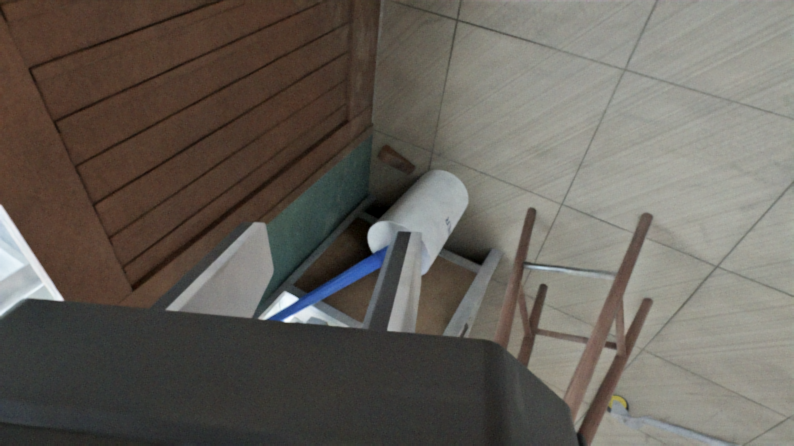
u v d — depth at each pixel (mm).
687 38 929
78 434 67
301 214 1295
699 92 973
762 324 1202
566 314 1527
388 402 67
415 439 62
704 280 1214
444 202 1337
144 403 68
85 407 68
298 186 1221
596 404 1053
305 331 80
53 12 561
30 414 68
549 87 1124
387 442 62
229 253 128
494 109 1232
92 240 728
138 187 776
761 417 1374
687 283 1242
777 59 878
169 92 758
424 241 1227
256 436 64
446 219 1320
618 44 996
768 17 849
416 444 62
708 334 1300
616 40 994
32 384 72
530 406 73
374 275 1404
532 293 1549
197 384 71
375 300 107
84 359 76
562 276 1443
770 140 958
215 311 120
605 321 990
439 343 77
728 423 1450
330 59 1133
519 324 1670
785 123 929
